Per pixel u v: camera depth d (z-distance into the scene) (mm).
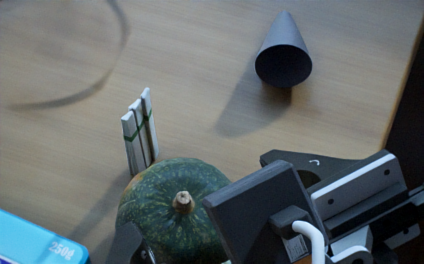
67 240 682
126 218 663
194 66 762
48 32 777
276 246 462
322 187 546
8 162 729
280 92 751
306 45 769
